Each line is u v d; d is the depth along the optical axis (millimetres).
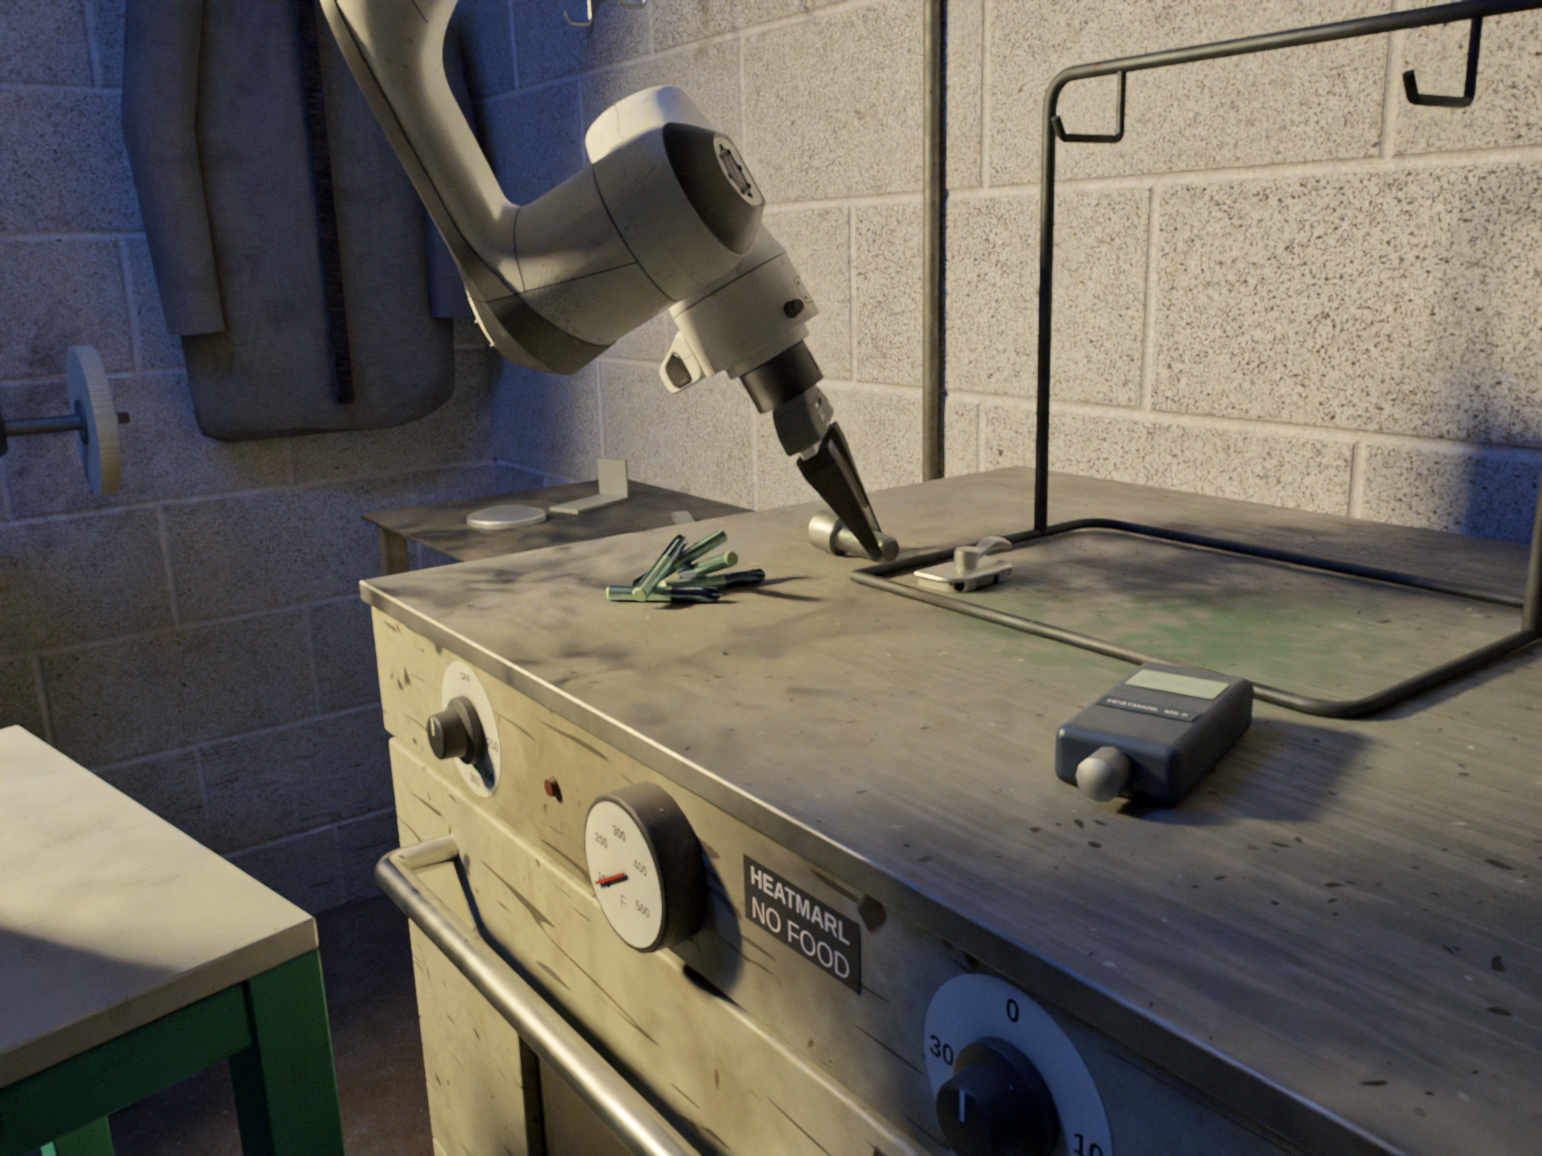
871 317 1422
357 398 2045
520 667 684
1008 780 522
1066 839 469
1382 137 937
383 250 2013
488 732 746
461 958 692
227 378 1931
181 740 2075
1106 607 762
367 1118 1727
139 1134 1709
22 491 1875
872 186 1384
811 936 504
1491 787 502
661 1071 637
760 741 571
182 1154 1668
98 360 1657
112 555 1963
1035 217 1210
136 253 1906
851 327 1455
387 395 2078
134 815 691
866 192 1393
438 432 2238
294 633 2153
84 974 537
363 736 2260
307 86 1873
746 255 815
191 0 1762
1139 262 1124
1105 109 1125
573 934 697
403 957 2122
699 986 590
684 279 746
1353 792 501
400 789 901
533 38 1932
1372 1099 324
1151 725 506
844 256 1441
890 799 508
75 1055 511
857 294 1435
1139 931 406
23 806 707
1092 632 714
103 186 1864
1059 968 388
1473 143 886
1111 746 497
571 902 691
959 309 1311
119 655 1996
